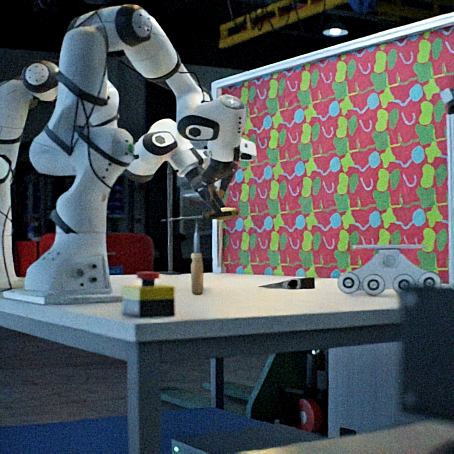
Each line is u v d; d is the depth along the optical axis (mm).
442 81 2581
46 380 5695
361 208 2907
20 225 10700
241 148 2362
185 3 13005
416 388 706
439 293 686
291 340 1550
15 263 9809
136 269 9100
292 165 3238
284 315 1530
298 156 3206
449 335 676
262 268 3405
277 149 3320
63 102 1925
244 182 3514
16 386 5429
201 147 14287
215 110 2268
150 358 1406
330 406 3268
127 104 13370
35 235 10328
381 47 2814
